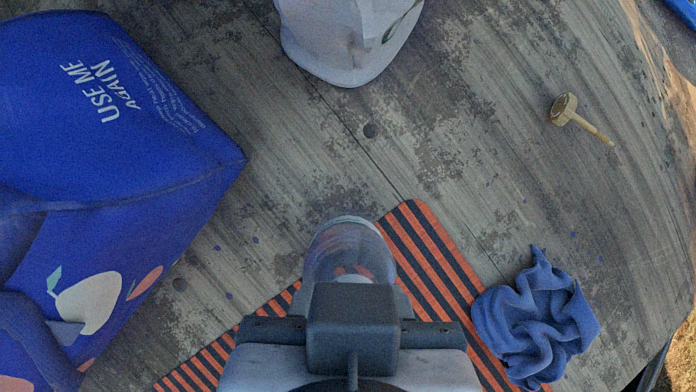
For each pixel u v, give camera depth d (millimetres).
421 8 386
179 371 437
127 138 252
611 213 443
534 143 426
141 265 272
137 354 433
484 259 440
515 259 442
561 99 401
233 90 401
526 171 430
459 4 401
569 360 440
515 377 441
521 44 410
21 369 190
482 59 411
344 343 143
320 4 229
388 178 422
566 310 423
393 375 149
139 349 433
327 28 274
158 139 273
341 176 419
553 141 427
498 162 426
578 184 435
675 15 413
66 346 215
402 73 409
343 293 164
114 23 338
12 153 174
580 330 416
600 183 437
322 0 223
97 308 231
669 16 413
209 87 399
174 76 395
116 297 251
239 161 363
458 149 422
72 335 213
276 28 395
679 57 421
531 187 432
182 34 390
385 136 416
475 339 451
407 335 176
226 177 364
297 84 404
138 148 249
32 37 230
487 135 422
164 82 338
